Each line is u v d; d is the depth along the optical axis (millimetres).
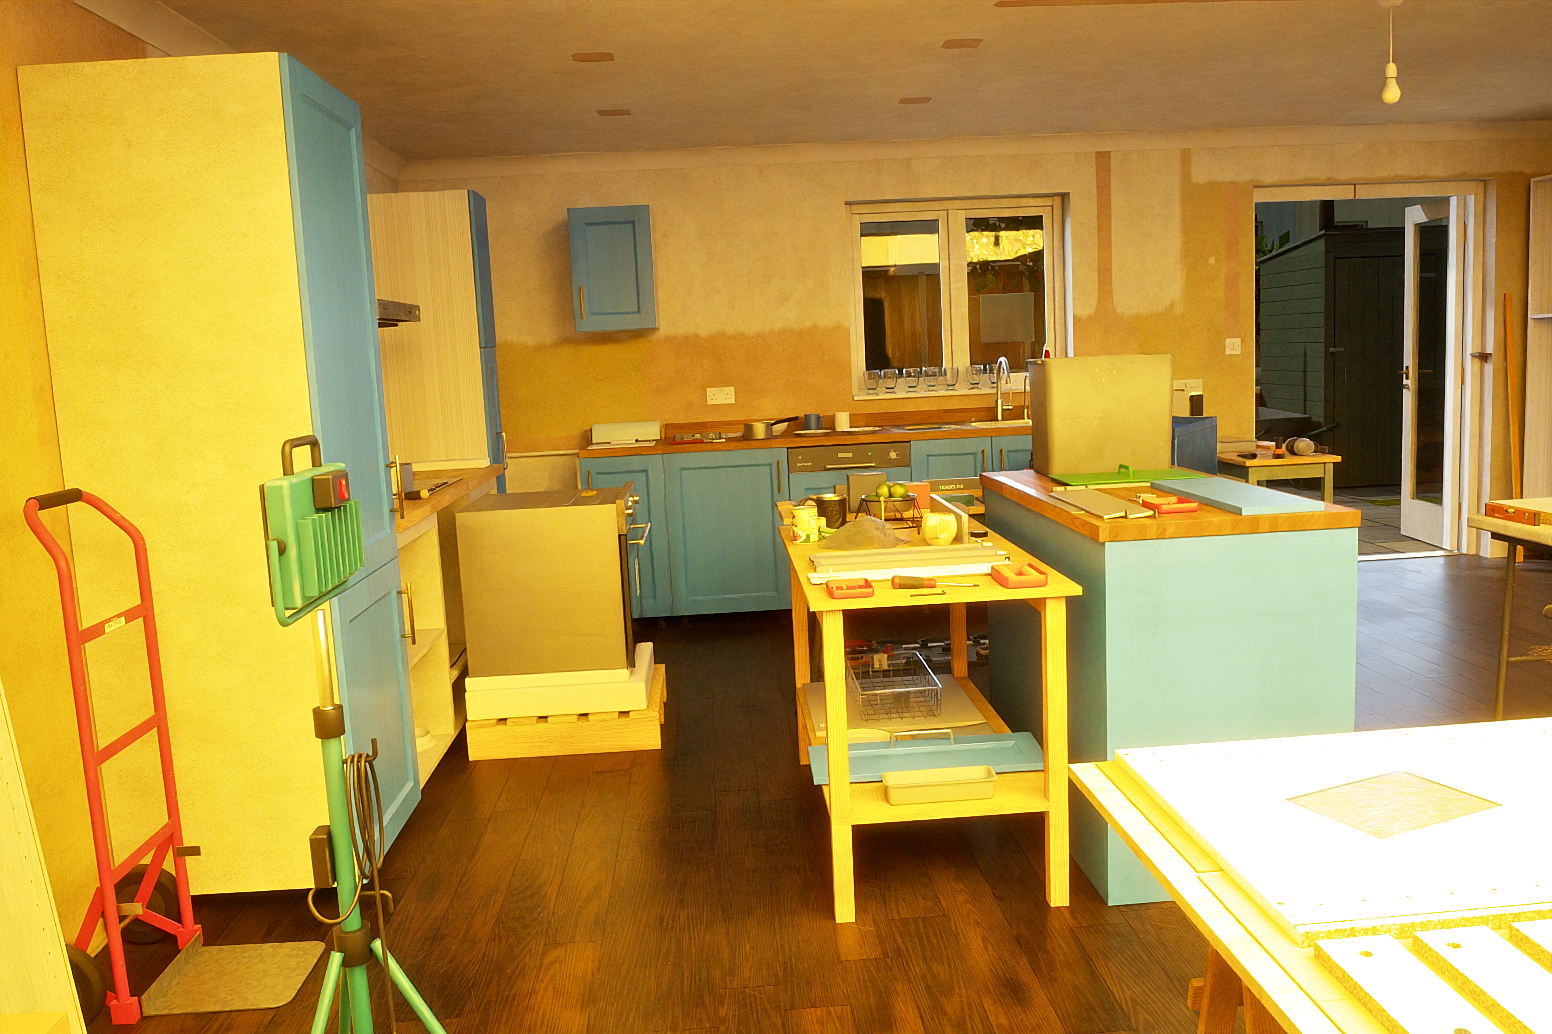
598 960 2770
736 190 6372
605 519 4180
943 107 5495
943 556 3167
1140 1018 2416
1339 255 9731
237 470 2888
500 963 2773
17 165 2736
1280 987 1201
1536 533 3405
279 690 2964
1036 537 3385
